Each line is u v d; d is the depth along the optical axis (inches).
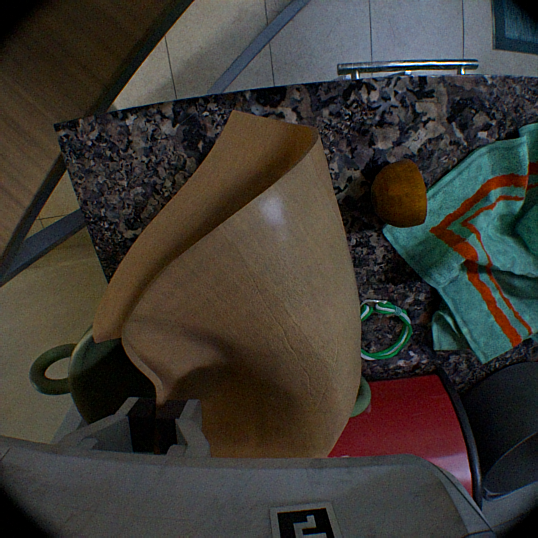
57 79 11.06
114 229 11.23
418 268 10.82
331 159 10.37
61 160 12.96
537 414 12.26
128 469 3.14
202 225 6.33
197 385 7.95
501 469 15.73
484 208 10.22
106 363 8.22
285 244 4.54
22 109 11.44
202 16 35.14
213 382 7.86
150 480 3.02
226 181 6.99
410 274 12.46
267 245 4.47
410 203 8.94
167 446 4.78
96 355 7.60
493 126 9.93
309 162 4.79
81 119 9.49
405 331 13.63
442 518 2.45
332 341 5.11
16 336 27.10
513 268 10.47
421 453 12.06
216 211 6.57
